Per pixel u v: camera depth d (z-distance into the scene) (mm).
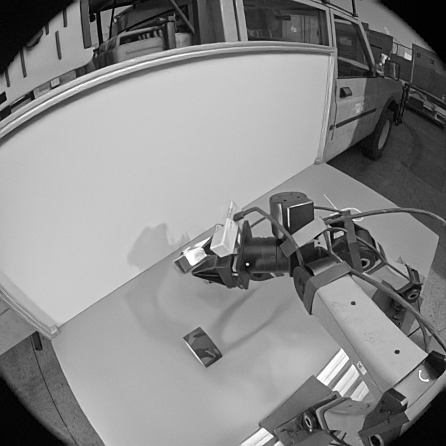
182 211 817
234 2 688
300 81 840
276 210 366
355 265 483
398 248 843
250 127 813
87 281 677
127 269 777
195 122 657
